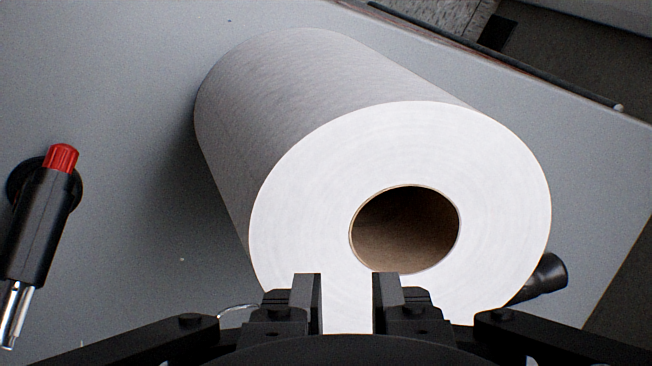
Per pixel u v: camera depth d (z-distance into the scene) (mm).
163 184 644
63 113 618
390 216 502
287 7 622
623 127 692
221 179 502
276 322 209
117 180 638
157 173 641
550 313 729
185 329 219
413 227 477
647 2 1167
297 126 425
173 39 616
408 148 419
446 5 1573
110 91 619
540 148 685
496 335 216
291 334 200
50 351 666
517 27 1495
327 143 411
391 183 422
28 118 614
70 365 195
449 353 137
